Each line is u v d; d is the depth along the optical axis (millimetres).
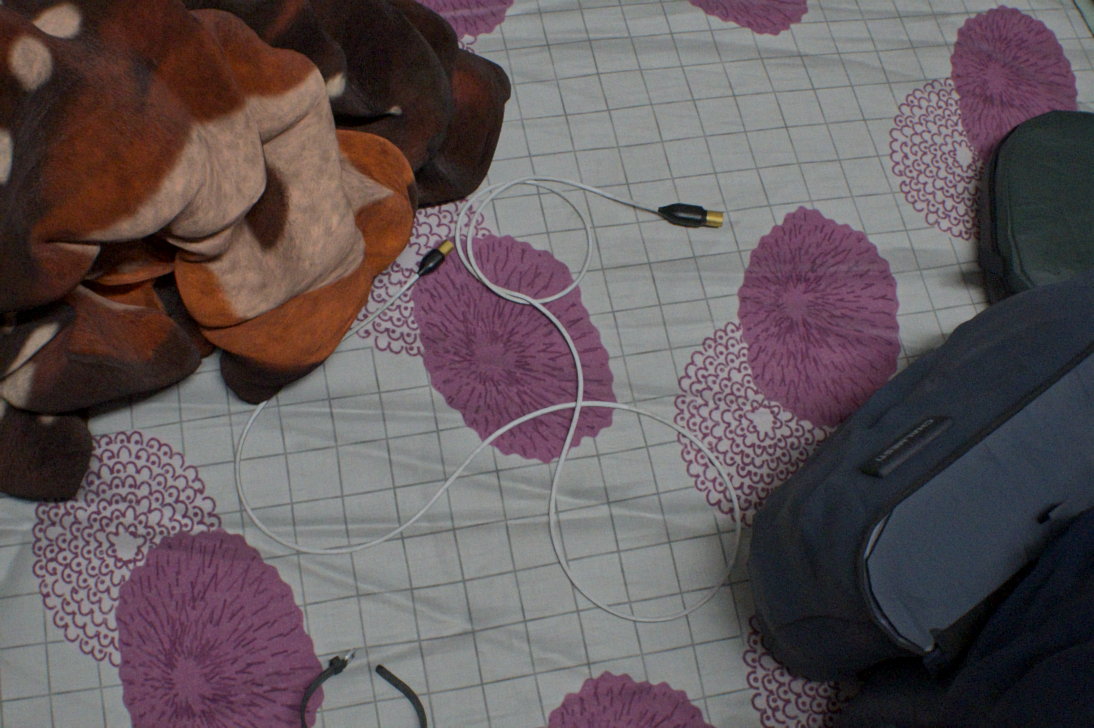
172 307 776
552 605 747
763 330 833
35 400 692
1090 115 862
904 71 936
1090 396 567
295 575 742
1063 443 561
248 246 755
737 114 904
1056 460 559
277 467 768
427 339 811
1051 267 801
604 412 800
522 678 727
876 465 591
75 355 692
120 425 771
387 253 788
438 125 817
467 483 774
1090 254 807
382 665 724
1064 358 586
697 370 817
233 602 732
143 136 658
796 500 626
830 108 914
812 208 876
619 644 740
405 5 815
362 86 804
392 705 715
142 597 728
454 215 850
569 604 748
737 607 755
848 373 825
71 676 705
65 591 725
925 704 550
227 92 703
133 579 732
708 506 780
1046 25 972
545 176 862
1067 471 559
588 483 780
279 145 735
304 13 758
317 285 739
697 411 806
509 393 800
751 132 899
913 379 669
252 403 784
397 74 809
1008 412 571
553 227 852
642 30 929
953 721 509
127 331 743
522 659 732
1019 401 578
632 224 858
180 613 726
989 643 510
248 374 755
